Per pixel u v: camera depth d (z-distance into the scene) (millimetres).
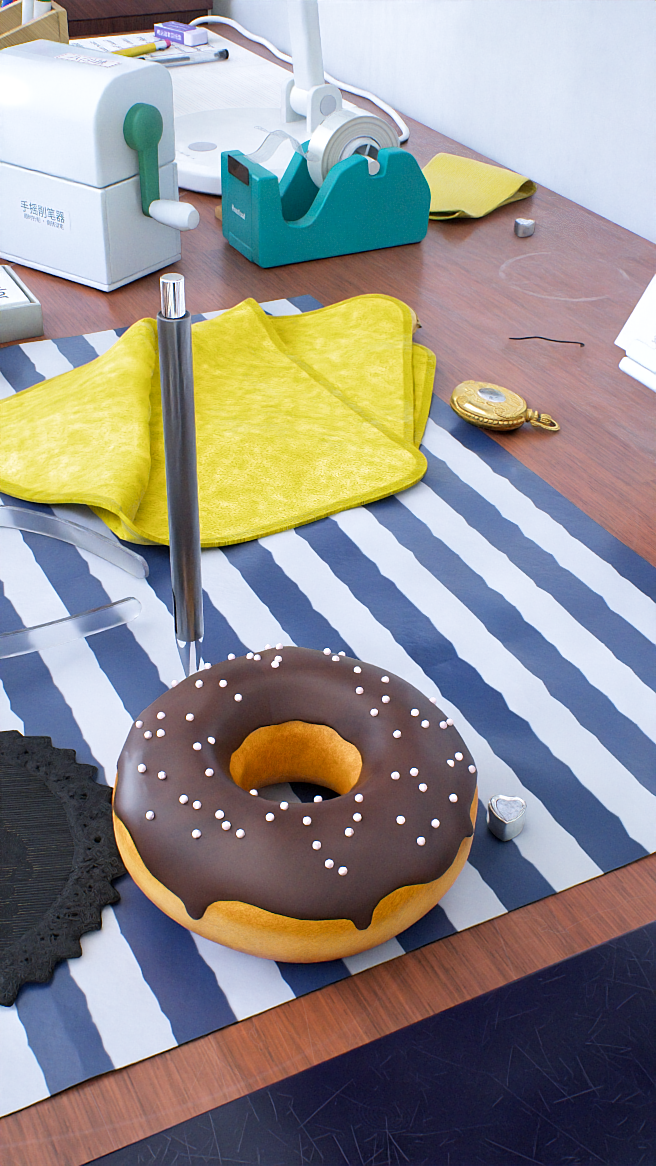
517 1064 308
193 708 375
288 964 354
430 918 367
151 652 462
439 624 477
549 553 520
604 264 775
